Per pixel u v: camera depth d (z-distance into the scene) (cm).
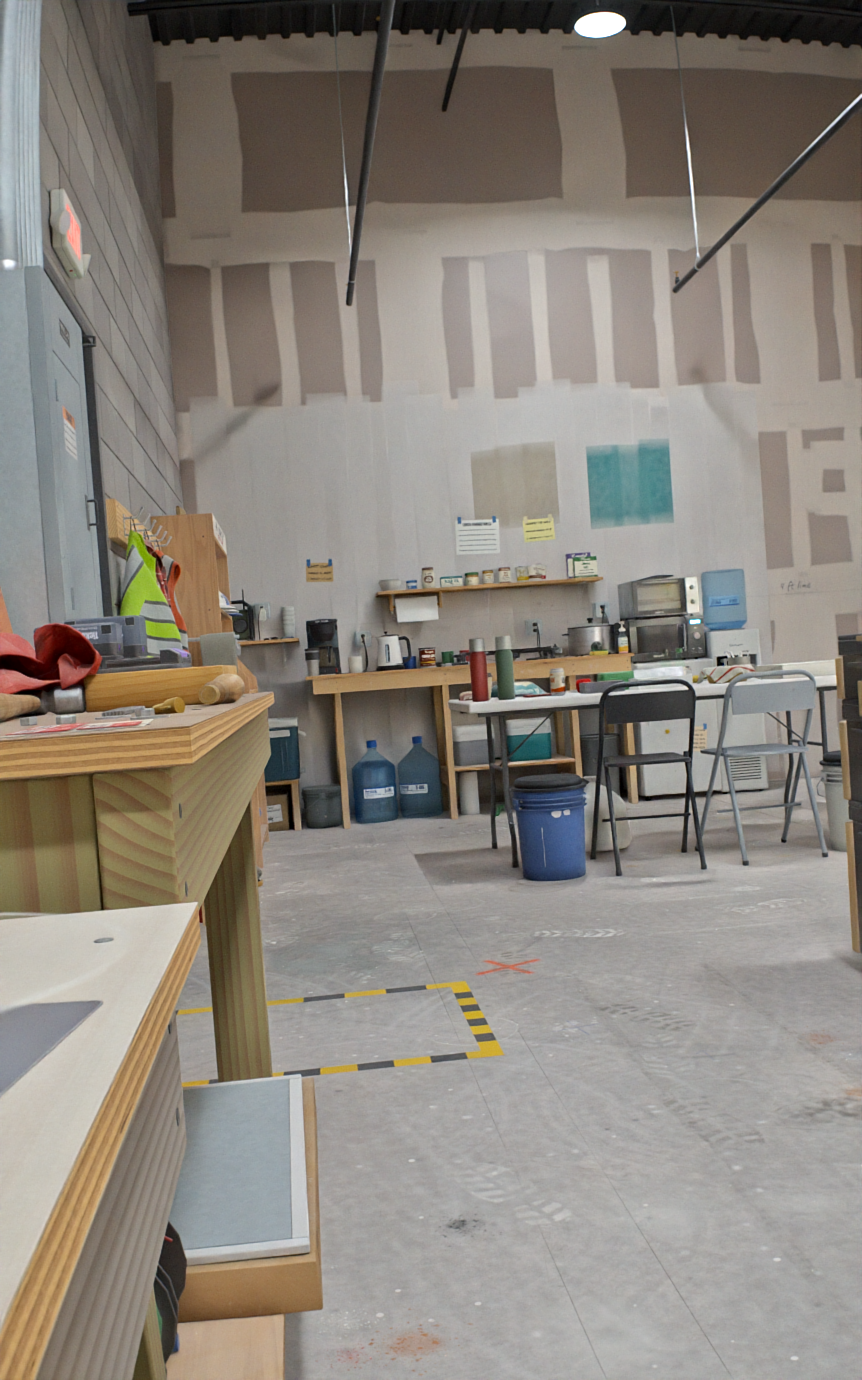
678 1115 233.9
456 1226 193.8
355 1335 162.2
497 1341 158.1
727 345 782.1
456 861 558.7
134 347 560.6
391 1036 298.4
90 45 456.5
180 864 59.9
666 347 777.9
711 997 311.8
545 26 754.1
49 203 363.8
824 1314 156.1
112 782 58.4
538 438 770.3
